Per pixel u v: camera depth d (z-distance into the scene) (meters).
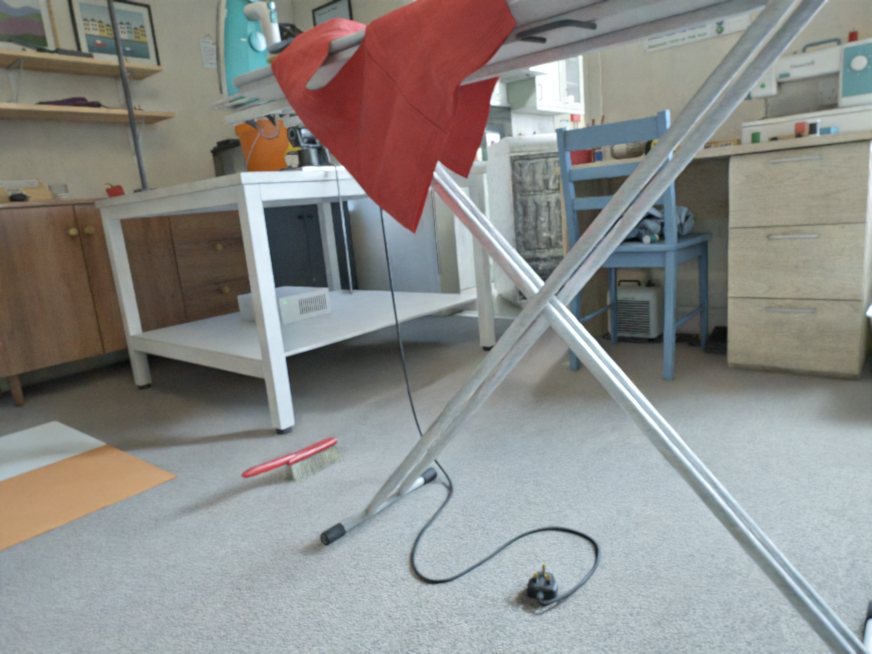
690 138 0.801
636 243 2.073
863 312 1.806
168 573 1.157
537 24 0.775
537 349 2.556
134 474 1.628
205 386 2.461
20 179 2.646
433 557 1.128
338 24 0.956
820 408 1.654
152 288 2.737
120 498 1.490
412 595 1.024
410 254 3.534
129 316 2.437
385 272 3.700
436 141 0.783
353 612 0.995
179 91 3.210
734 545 1.079
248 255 1.733
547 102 5.507
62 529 1.370
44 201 2.381
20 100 2.667
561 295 0.975
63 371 2.856
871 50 1.846
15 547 1.309
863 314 1.810
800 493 1.231
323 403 2.100
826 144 1.804
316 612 1.003
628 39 0.850
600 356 0.917
